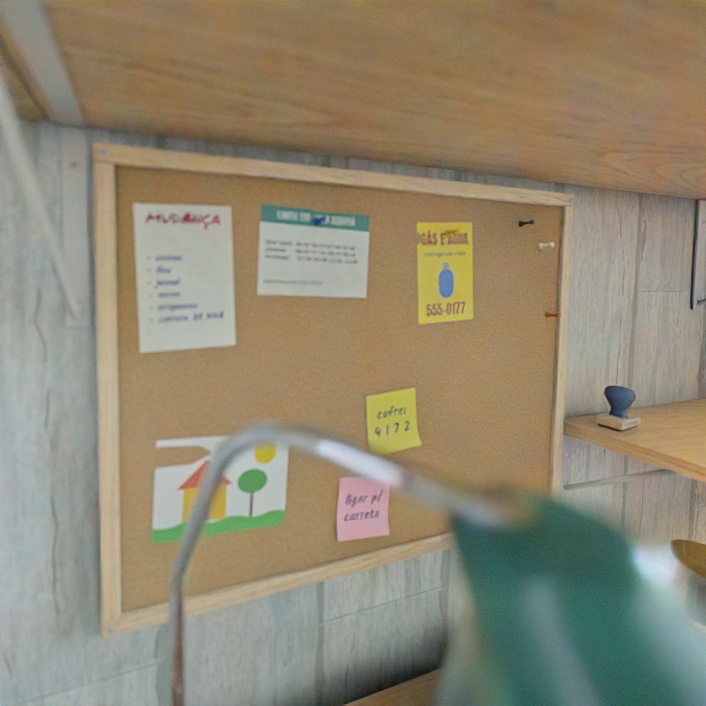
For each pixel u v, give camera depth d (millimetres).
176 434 275
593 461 436
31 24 156
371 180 309
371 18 156
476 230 350
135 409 265
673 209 458
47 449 261
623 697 54
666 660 52
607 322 431
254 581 299
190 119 247
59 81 198
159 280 266
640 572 58
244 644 314
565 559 63
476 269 352
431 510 350
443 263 340
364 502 326
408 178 320
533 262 374
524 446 382
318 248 302
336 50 176
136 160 253
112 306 253
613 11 152
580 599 58
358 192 310
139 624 269
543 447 391
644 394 458
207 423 281
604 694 55
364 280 316
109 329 254
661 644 53
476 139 281
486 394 364
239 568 295
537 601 62
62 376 262
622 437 361
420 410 341
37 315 255
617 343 438
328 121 250
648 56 181
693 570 379
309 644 333
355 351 317
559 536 67
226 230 279
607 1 147
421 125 257
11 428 254
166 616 275
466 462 360
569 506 75
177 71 193
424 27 161
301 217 296
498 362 366
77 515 269
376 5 149
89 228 263
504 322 366
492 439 369
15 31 160
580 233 411
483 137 277
